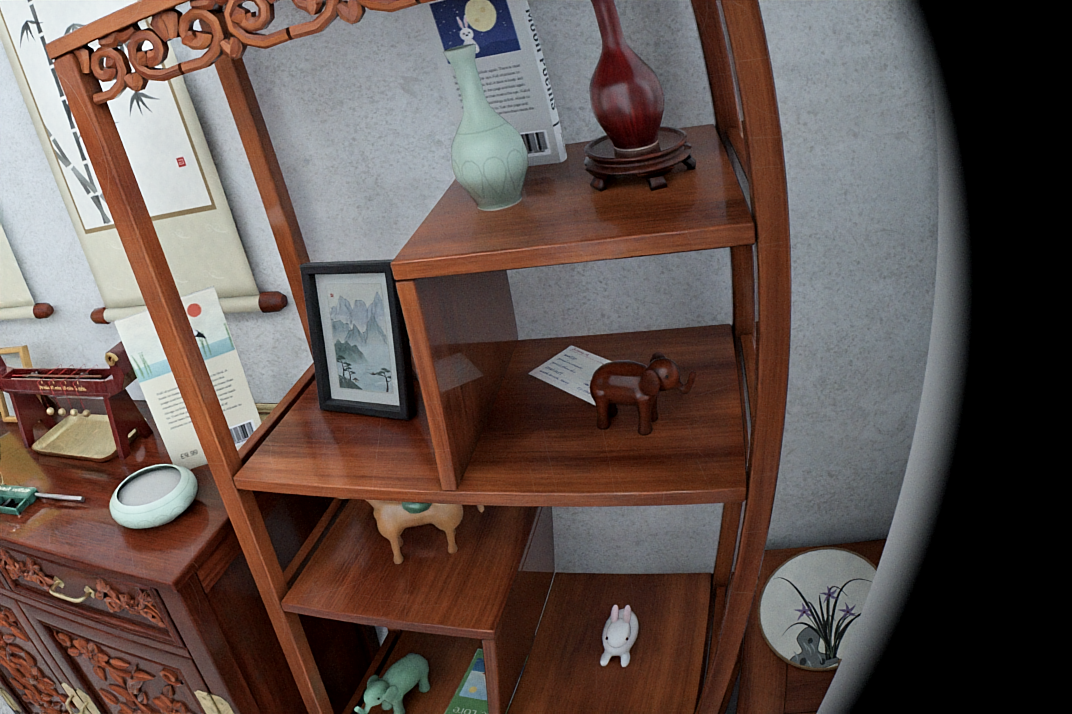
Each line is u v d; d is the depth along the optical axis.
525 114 0.657
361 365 0.824
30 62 1.117
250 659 0.949
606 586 0.860
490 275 0.753
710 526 0.768
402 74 0.810
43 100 1.137
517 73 0.643
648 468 0.531
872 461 0.567
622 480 0.536
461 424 0.645
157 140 1.041
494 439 0.681
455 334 0.644
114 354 1.064
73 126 1.124
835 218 0.533
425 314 0.586
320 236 0.980
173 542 0.877
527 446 0.646
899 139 0.442
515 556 0.767
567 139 0.720
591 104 0.536
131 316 0.967
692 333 0.674
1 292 1.432
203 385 0.785
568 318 0.808
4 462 1.264
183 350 0.766
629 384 0.570
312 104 0.899
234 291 1.082
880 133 0.459
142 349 0.978
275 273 1.052
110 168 0.710
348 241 0.957
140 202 0.733
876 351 0.535
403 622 0.752
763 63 0.329
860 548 0.570
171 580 0.806
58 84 1.103
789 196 0.567
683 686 0.630
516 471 0.619
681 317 0.709
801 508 0.661
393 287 0.752
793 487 0.663
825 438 0.614
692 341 0.661
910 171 0.443
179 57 0.982
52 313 1.366
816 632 0.520
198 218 1.061
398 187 0.879
